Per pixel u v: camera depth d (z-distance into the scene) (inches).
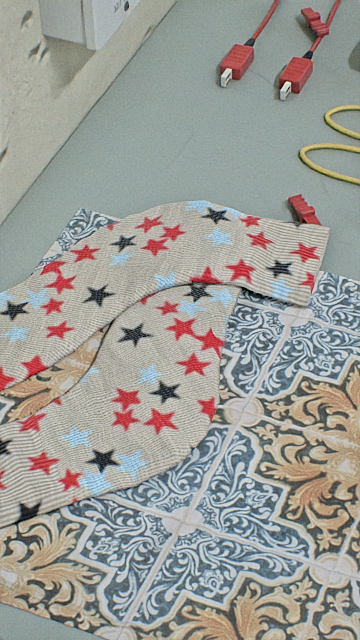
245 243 33.90
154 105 38.61
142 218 34.89
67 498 29.37
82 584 28.22
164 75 39.51
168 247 33.72
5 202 35.62
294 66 38.92
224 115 38.23
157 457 29.89
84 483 29.52
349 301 33.31
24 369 31.73
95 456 29.96
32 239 35.13
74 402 30.96
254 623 27.49
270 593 27.94
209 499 29.51
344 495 29.50
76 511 29.44
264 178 36.42
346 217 35.33
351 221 35.23
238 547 28.70
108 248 34.17
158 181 36.47
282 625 27.44
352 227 35.08
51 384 31.80
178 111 38.40
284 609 27.68
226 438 30.57
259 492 29.62
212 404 30.98
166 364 31.59
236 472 29.98
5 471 29.77
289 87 38.51
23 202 36.08
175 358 31.67
